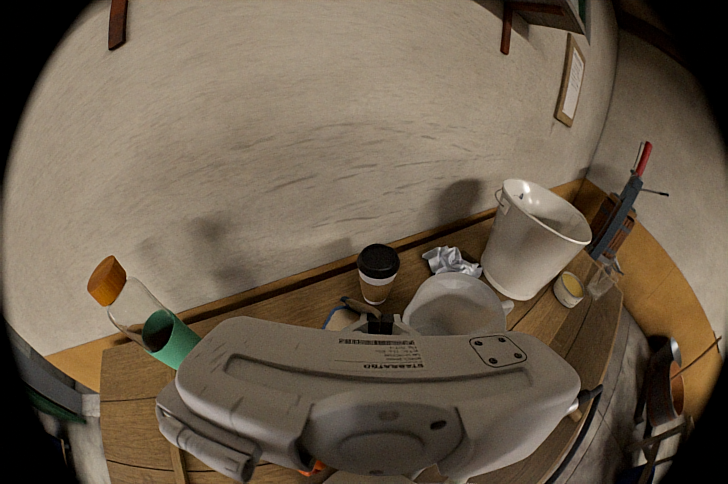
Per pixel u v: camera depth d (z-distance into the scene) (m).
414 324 0.329
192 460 0.128
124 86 0.077
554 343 0.298
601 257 1.042
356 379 0.080
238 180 0.251
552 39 0.255
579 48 0.275
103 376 0.143
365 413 0.052
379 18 0.176
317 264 0.432
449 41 0.229
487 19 0.203
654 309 0.734
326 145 0.284
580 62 0.326
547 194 0.378
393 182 0.388
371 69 0.231
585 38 0.254
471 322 0.283
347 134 0.287
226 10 0.094
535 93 0.385
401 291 0.401
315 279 0.456
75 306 0.127
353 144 0.302
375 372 0.082
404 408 0.051
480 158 0.459
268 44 0.153
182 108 0.149
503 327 0.203
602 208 1.011
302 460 0.056
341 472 0.145
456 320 0.311
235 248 0.313
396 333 0.143
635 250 1.005
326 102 0.240
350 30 0.179
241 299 0.385
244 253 0.328
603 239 0.963
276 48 0.162
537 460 0.143
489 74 0.300
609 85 0.614
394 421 0.052
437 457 0.056
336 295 0.389
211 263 0.303
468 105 0.338
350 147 0.303
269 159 0.256
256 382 0.068
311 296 0.384
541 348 0.083
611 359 0.813
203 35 0.103
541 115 0.460
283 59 0.176
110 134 0.097
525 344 0.094
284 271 0.400
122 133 0.111
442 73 0.271
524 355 0.085
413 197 0.439
